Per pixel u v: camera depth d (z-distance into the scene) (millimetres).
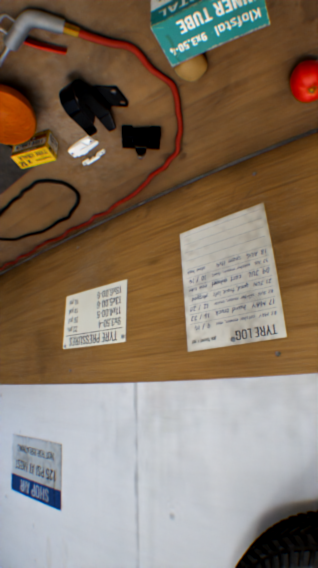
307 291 516
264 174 608
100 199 782
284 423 516
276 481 501
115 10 344
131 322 745
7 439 1026
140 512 648
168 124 549
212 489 565
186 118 536
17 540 897
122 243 822
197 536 560
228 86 467
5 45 358
